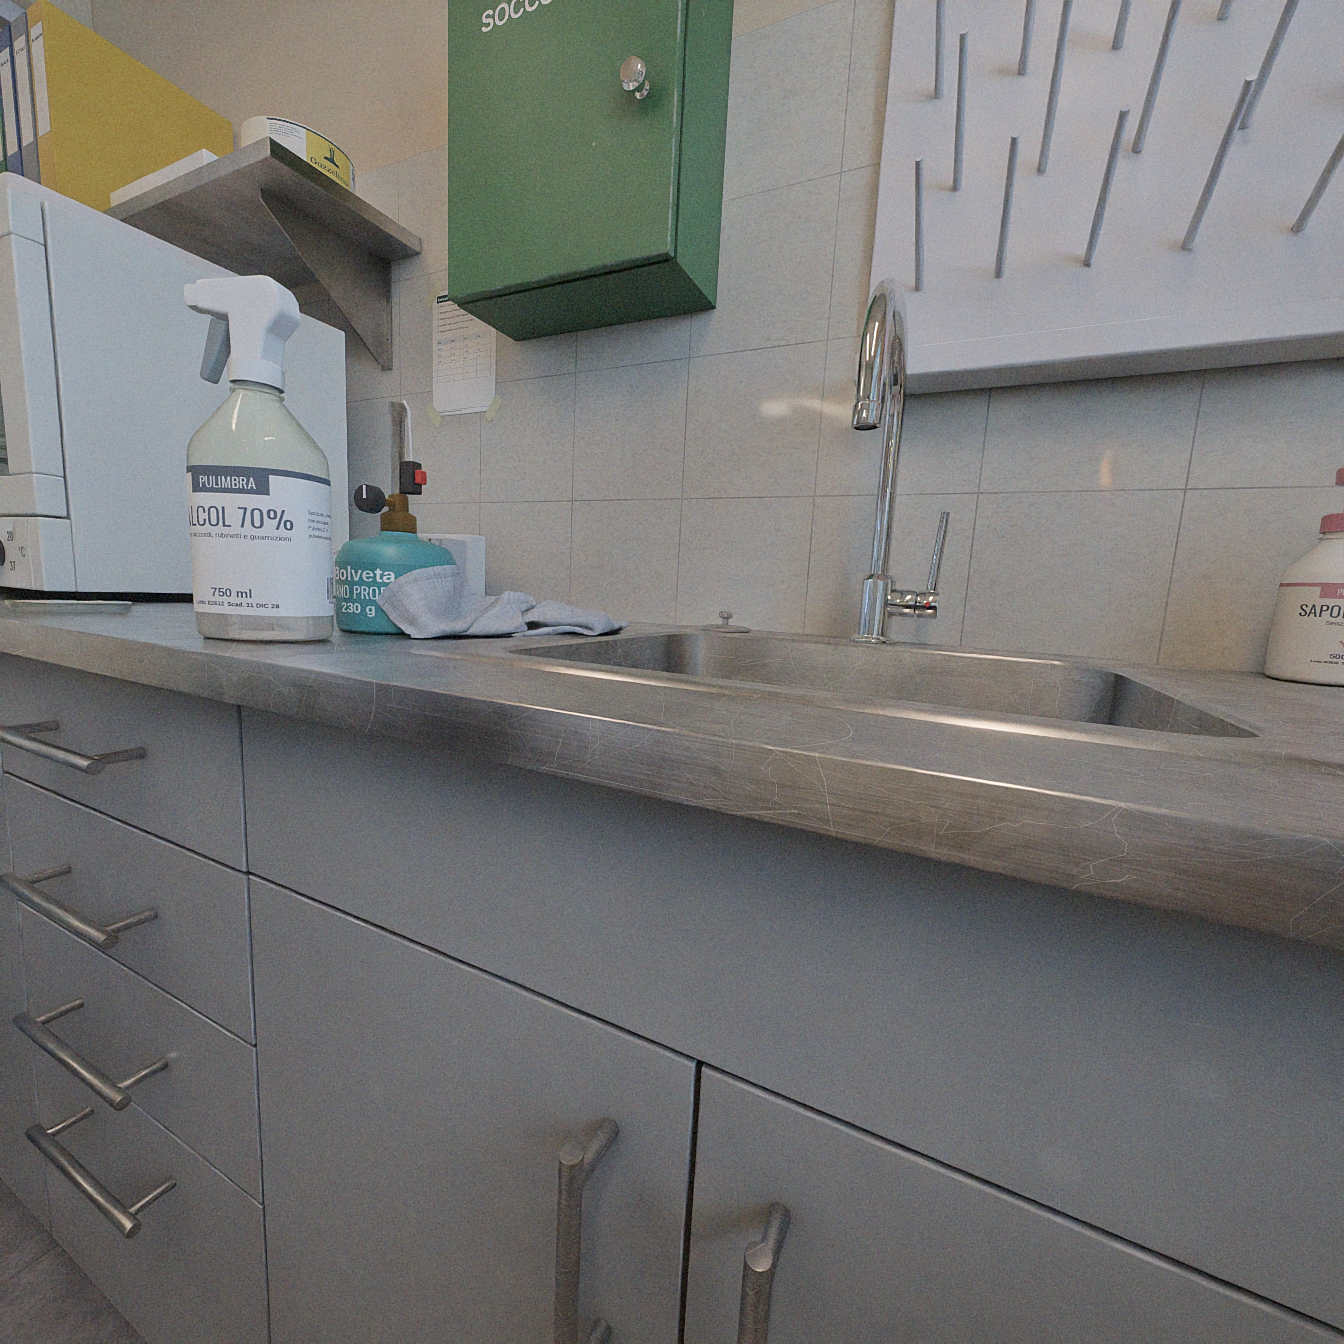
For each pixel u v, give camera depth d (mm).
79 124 1029
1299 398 593
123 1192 609
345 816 391
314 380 973
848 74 738
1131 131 616
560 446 976
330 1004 419
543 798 316
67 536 726
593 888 308
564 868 315
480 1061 358
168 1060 536
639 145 705
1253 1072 197
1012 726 262
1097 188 633
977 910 228
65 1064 529
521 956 335
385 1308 427
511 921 335
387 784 369
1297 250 572
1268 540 613
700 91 728
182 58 1299
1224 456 621
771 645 727
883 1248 259
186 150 1166
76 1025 619
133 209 981
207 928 482
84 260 714
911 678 659
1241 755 229
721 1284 298
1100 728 266
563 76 739
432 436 1094
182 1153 542
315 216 963
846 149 747
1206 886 165
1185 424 632
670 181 694
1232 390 613
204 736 455
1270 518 611
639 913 297
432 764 350
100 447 745
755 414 831
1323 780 207
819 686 703
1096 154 630
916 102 697
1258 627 623
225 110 1254
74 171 1030
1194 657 648
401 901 375
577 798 306
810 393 796
